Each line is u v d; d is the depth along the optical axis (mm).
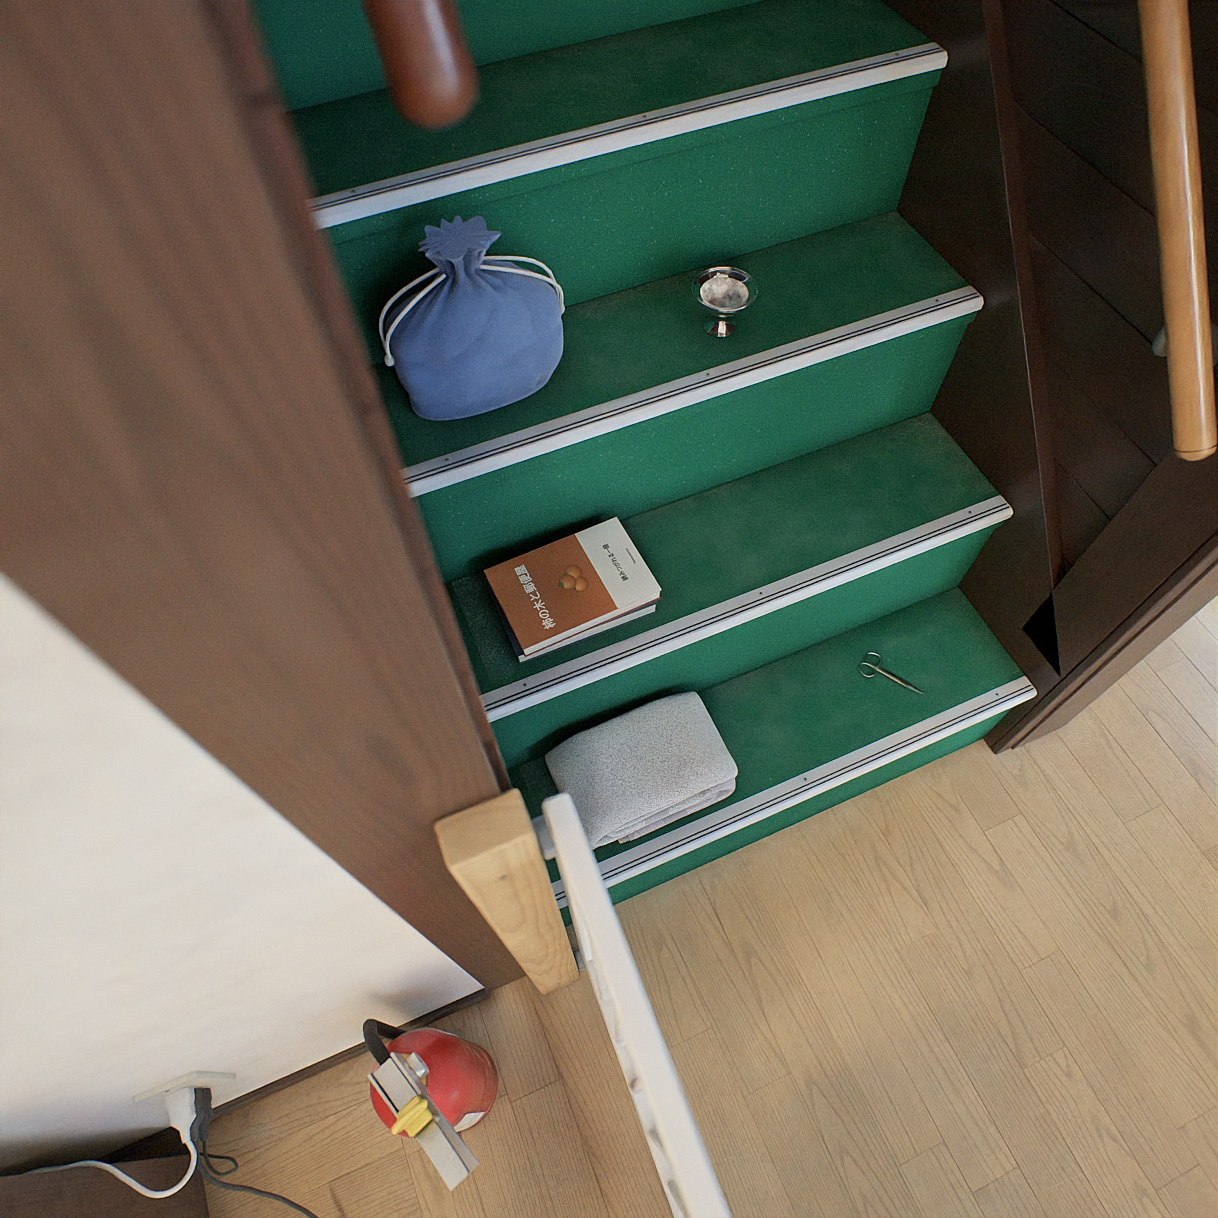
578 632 1040
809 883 1311
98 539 258
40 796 362
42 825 381
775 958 1256
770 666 1271
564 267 1019
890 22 1015
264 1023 854
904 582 1233
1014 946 1258
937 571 1251
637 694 1167
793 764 1192
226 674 342
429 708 437
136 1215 945
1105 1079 1165
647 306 1066
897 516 1151
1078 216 921
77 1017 613
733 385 1001
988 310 1067
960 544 1201
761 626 1149
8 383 207
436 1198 1109
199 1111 927
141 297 203
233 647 329
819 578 1101
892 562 1124
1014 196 977
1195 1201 1090
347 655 366
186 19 162
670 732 1137
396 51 302
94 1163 886
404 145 894
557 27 976
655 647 1053
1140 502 951
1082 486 1055
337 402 253
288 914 613
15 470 227
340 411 257
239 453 254
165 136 177
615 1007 541
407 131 908
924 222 1118
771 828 1309
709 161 978
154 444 239
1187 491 888
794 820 1333
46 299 194
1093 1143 1127
